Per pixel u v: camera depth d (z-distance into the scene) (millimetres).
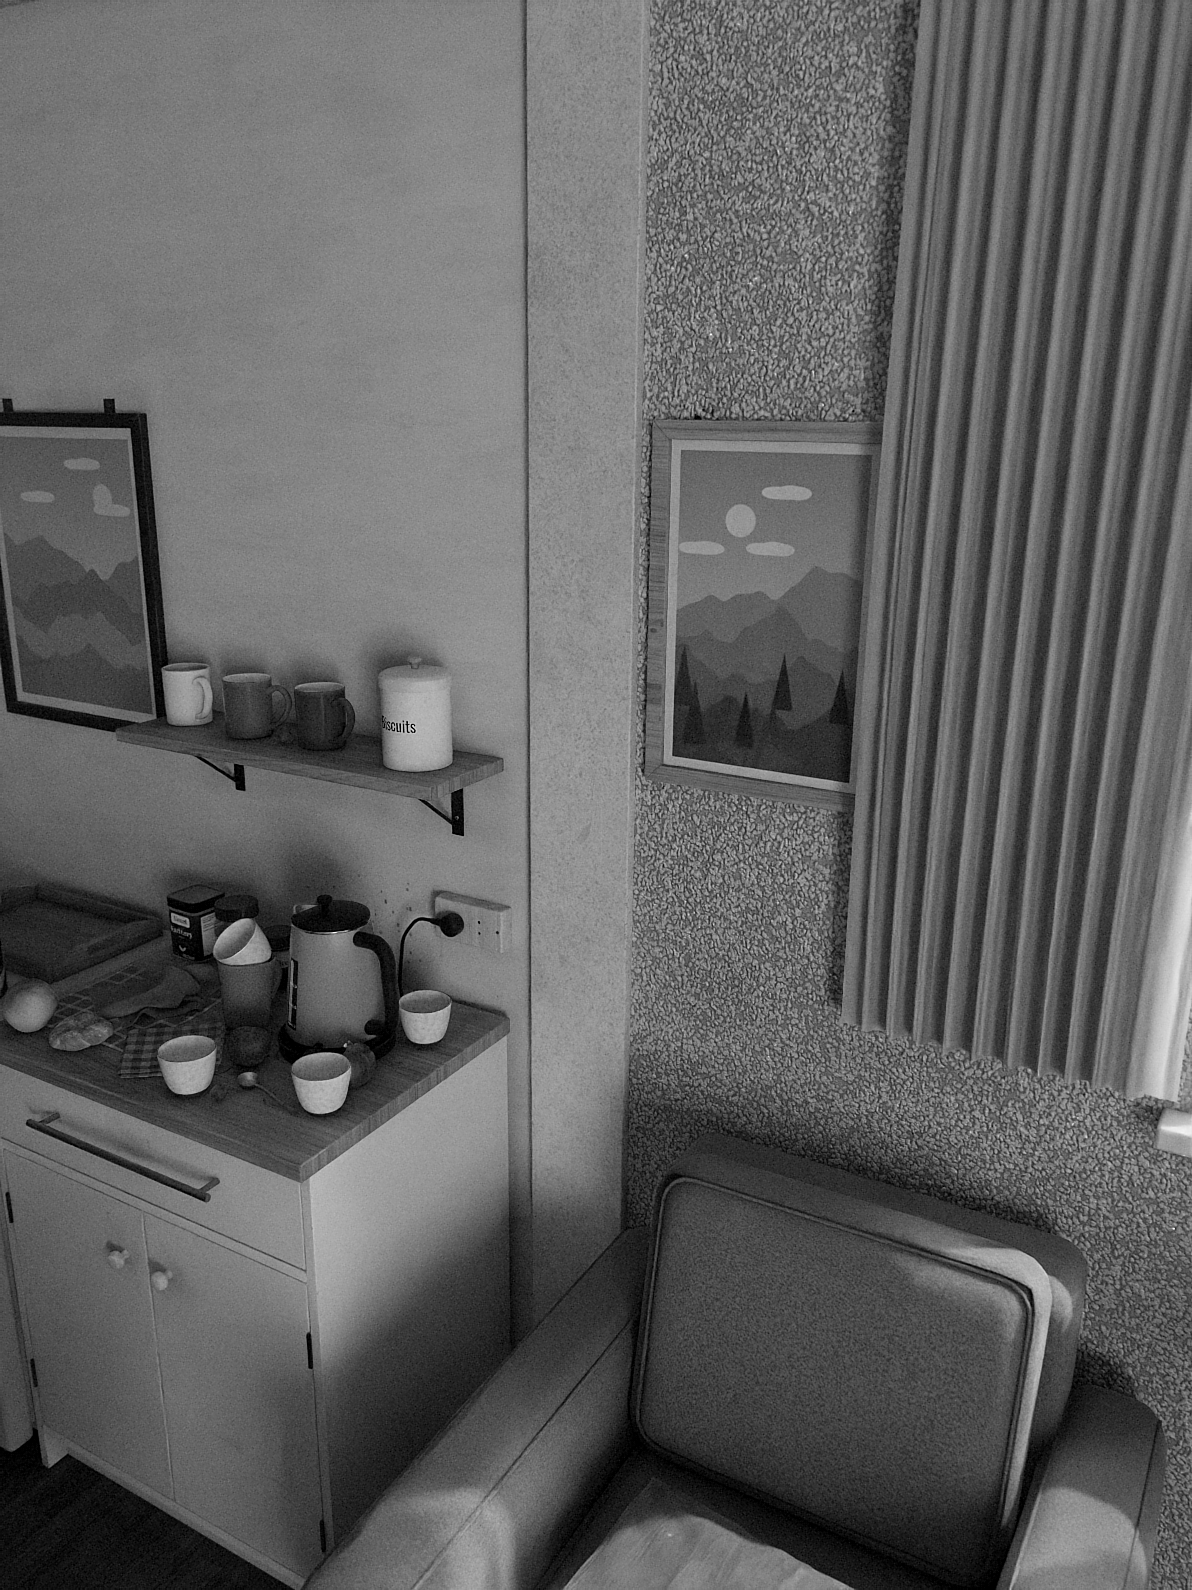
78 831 2578
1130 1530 1459
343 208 1891
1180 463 1358
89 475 2294
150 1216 1916
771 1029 1868
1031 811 1528
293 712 2196
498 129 1734
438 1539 1440
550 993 2035
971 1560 1537
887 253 1519
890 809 1650
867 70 1479
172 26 1965
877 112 1485
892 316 1534
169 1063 1806
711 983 1902
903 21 1447
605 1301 1818
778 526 1666
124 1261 1954
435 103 1772
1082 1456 1552
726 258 1619
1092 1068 1573
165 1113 1802
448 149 1779
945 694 1550
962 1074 1733
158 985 2120
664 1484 1659
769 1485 1644
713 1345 1664
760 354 1626
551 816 1948
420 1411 2046
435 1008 2032
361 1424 1905
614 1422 1758
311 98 1871
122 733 2146
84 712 2464
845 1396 1590
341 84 1840
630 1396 1796
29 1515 2176
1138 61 1304
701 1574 1495
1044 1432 1592
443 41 1742
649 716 1822
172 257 2080
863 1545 1613
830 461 1610
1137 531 1391
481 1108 2065
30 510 2398
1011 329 1433
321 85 1857
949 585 1543
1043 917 1582
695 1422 1689
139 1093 1853
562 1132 2095
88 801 2538
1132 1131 1634
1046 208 1381
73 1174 1994
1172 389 1365
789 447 1632
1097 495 1427
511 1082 2154
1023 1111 1703
